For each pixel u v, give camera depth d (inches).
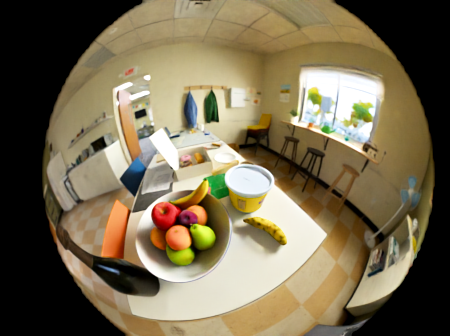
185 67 48.77
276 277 7.25
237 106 83.56
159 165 25.87
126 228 10.07
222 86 70.25
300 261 8.35
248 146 120.55
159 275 4.37
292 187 63.24
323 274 19.11
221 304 4.79
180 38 25.29
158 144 16.12
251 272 8.01
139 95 119.26
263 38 34.09
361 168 34.27
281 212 14.93
